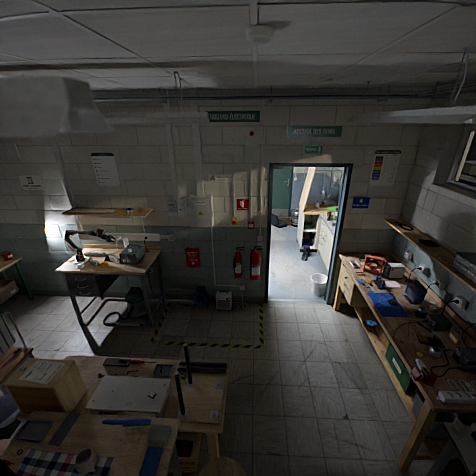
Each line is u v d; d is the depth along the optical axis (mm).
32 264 3749
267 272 3587
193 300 3684
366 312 3300
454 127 2370
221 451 2095
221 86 2511
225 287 3739
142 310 3486
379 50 1218
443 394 1601
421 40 1073
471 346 1989
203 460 2040
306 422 2294
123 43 1093
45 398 1578
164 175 3104
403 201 3086
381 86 2557
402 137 2795
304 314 3579
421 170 2766
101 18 825
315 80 2156
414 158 2878
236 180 3089
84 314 3589
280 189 6865
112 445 1391
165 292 3833
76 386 1722
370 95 2493
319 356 2937
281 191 6886
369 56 1332
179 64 1510
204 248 3490
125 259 3129
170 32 960
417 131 2763
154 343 3118
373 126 2766
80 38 1024
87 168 3115
